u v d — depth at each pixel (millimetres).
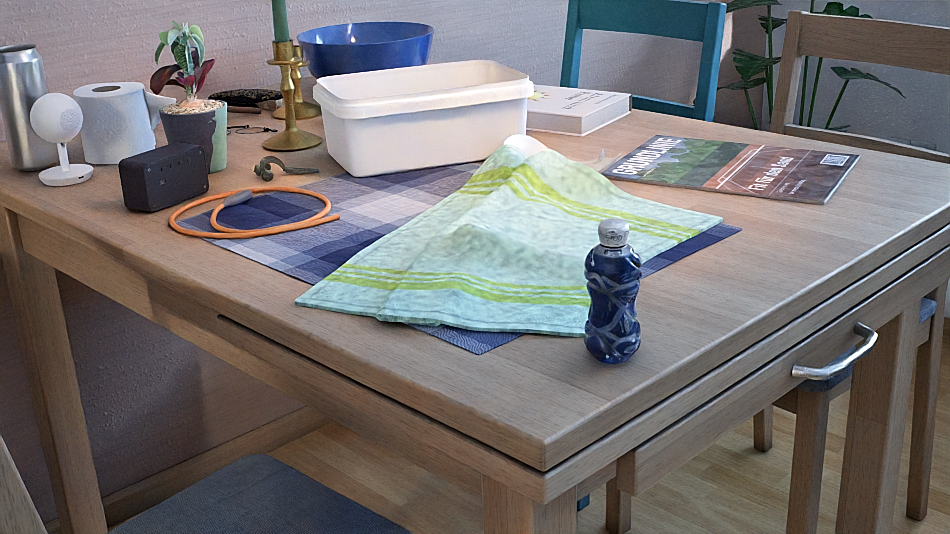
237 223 1219
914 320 1364
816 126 3163
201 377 2042
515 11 2412
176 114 1376
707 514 1929
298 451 2189
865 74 2744
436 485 2053
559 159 1278
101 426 1912
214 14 1878
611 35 2675
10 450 1798
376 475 2094
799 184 1266
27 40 1656
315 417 2258
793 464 1528
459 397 817
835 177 1286
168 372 1987
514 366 862
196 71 1419
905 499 1945
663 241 1102
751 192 1244
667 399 862
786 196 1225
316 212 1244
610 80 2714
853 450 1438
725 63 3073
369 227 1190
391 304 958
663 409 856
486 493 899
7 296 1732
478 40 2351
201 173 1325
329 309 981
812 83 3133
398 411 870
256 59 1961
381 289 1012
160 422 2000
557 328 916
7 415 1779
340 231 1180
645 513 1941
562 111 1548
